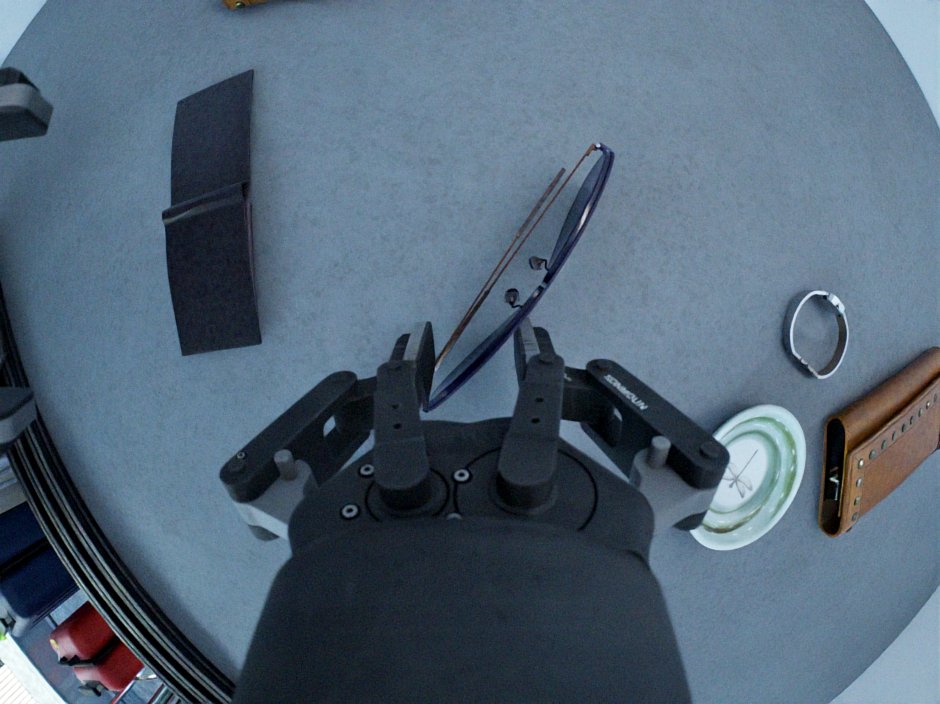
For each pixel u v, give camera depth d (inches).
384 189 7.97
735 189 7.72
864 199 7.49
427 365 6.26
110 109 7.72
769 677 9.57
